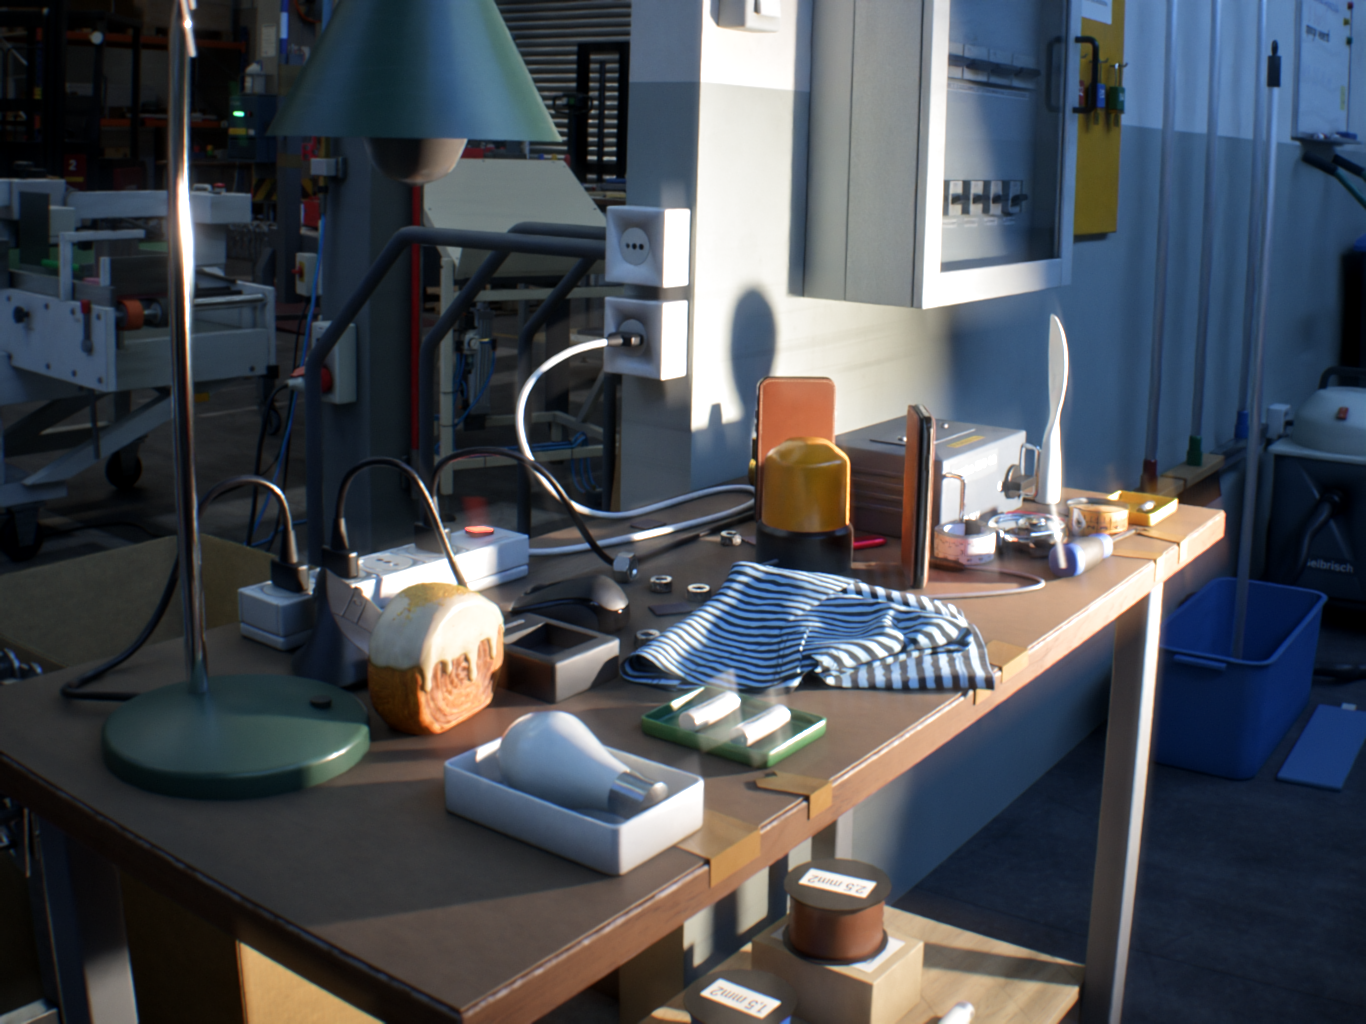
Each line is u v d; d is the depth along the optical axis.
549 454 4.430
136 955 1.375
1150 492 2.792
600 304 10.245
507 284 5.538
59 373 3.231
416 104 0.674
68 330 3.191
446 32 0.694
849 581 1.205
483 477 4.841
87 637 1.763
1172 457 3.107
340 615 0.984
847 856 1.793
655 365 1.562
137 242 3.344
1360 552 3.393
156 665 0.982
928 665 1.058
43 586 1.705
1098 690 2.826
